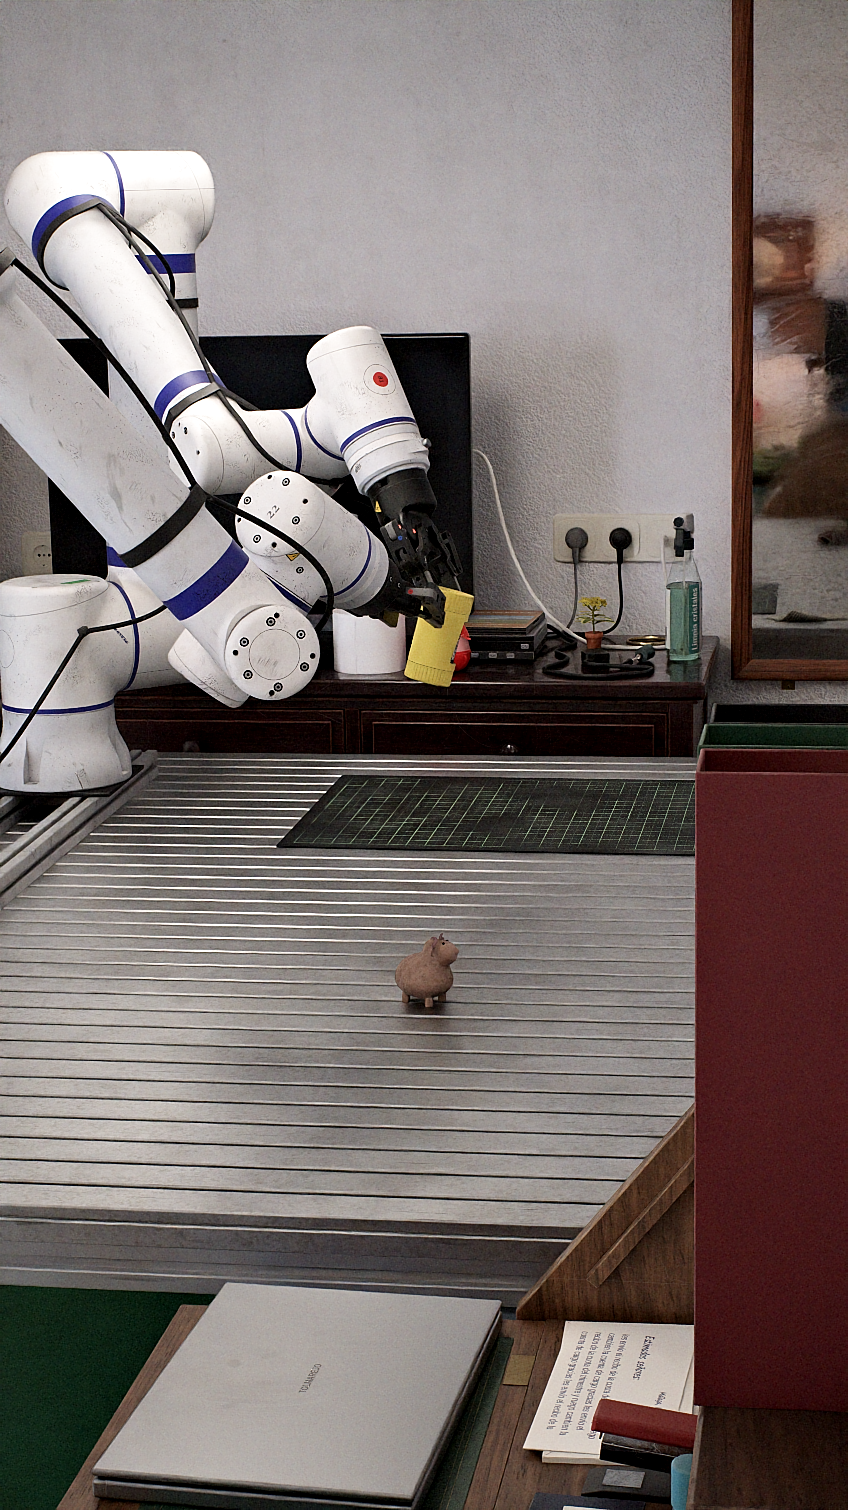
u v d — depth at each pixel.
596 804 3.645
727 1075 1.215
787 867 1.190
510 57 4.419
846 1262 1.225
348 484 4.366
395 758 3.997
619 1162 2.271
